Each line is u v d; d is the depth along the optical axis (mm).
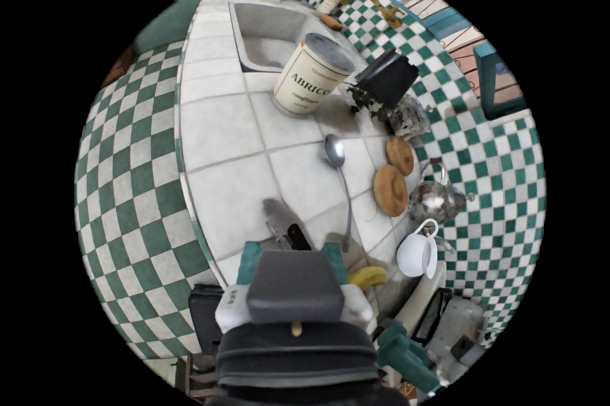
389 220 291
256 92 190
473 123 238
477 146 252
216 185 151
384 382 174
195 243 756
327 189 223
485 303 223
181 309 588
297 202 197
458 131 291
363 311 54
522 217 134
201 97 148
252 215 167
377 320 238
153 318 429
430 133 372
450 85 247
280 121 203
